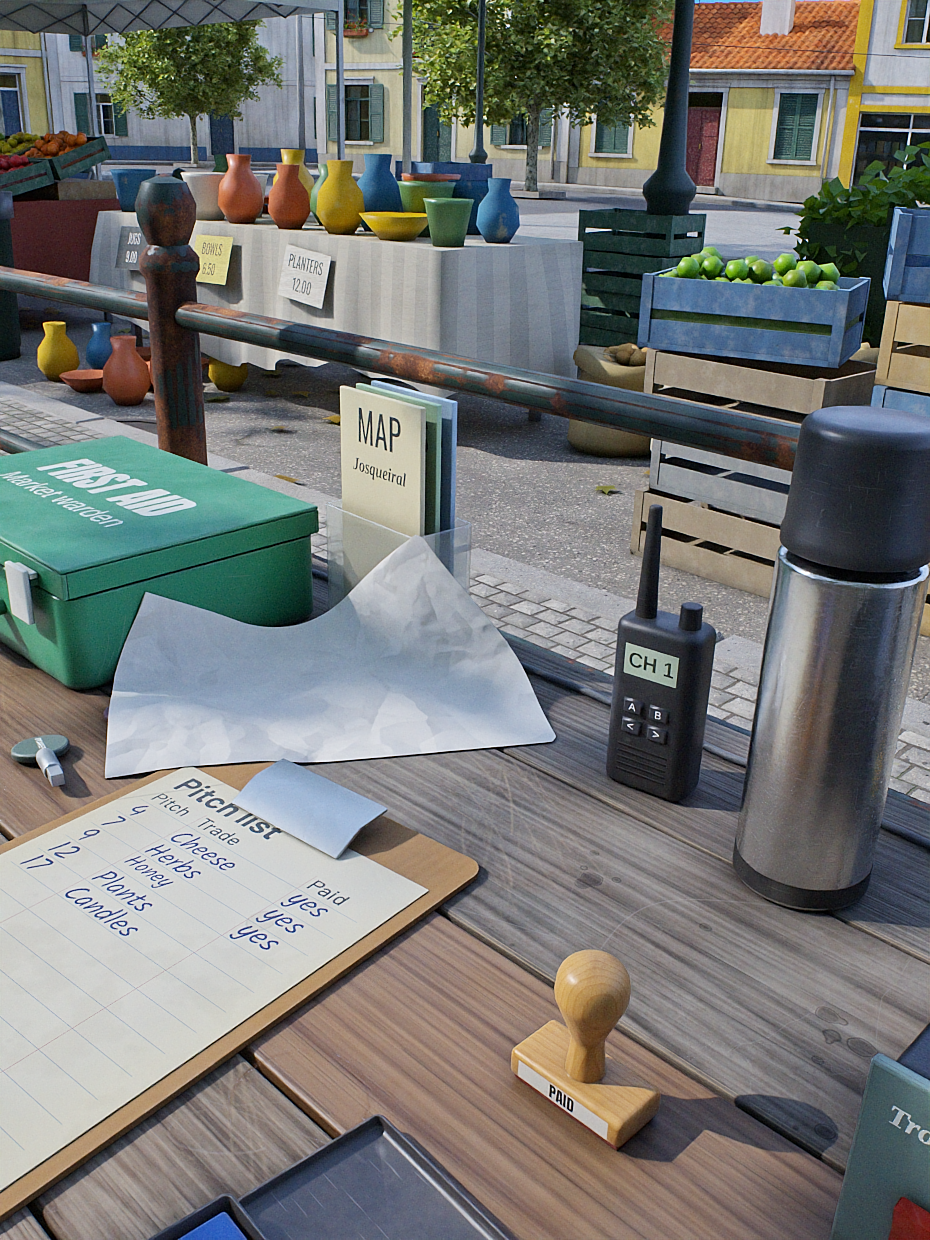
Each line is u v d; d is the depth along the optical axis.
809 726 0.579
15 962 0.561
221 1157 0.463
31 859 0.640
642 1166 0.463
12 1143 0.459
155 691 0.837
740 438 0.854
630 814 0.712
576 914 0.616
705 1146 0.473
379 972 0.569
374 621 0.899
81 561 0.811
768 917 0.616
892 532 0.533
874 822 0.606
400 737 0.789
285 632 0.929
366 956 0.576
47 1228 0.437
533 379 0.991
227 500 0.952
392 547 0.884
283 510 0.930
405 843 0.666
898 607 0.549
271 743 0.772
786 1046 0.528
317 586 1.052
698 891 0.637
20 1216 0.433
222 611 0.906
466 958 0.580
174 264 1.332
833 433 0.531
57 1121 0.471
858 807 0.593
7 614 0.886
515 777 0.746
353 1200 0.441
